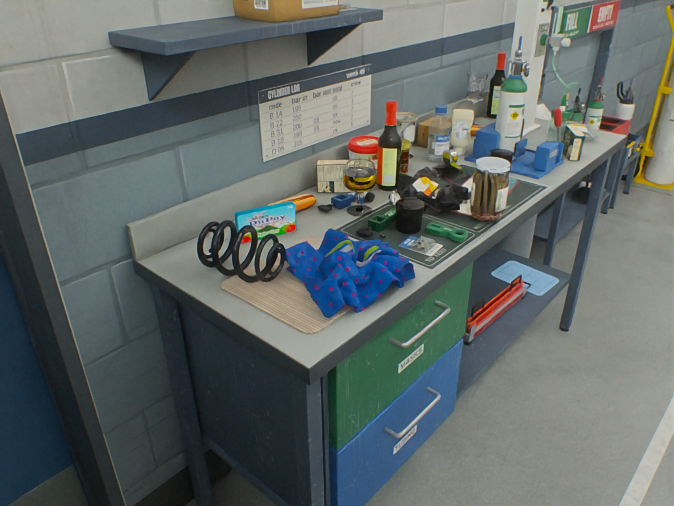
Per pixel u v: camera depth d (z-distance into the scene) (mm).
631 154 3492
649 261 3023
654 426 2002
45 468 1480
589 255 3084
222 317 1094
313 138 1627
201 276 1218
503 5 2230
